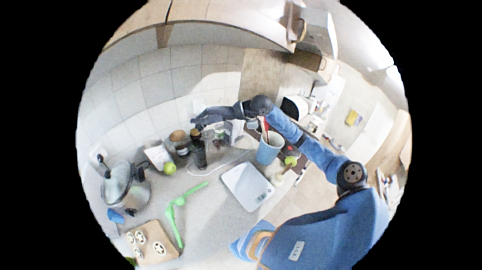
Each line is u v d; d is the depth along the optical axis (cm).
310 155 35.0
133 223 15.2
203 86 47.1
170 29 8.0
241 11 9.6
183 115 49.2
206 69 41.8
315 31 19.0
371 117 114.4
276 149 45.4
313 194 128.1
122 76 13.8
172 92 37.5
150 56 19.2
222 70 47.8
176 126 49.6
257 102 28.4
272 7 10.1
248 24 13.2
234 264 52.5
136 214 19.8
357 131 172.5
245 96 71.9
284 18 14.5
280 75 81.9
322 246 8.4
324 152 29.3
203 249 20.9
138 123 31.5
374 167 74.0
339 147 213.9
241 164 51.7
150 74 24.5
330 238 8.3
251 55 50.9
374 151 121.5
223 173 48.4
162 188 35.3
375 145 116.7
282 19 14.8
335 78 122.6
